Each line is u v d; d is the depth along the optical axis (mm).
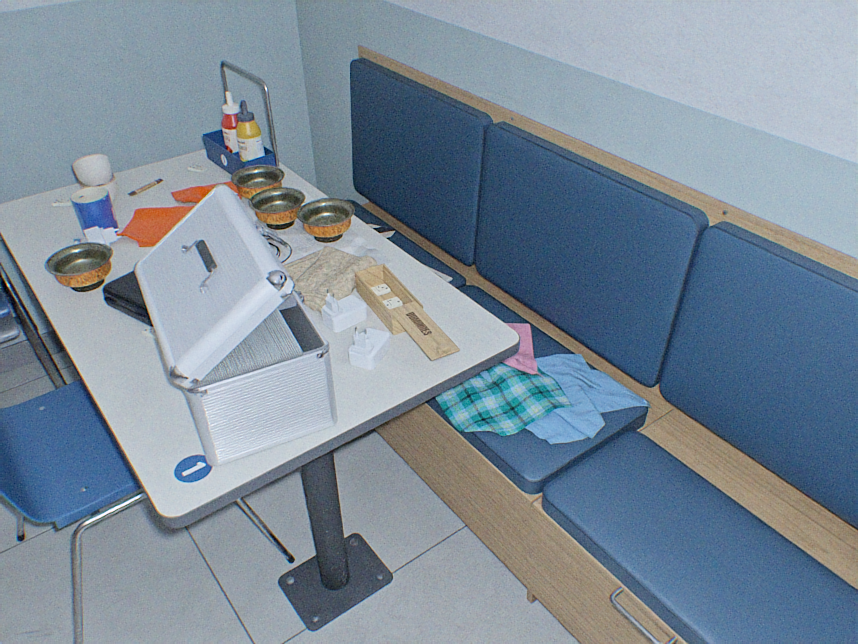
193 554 1875
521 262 1860
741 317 1390
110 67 2206
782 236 1312
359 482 2056
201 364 1010
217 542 1903
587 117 1595
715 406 1506
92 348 1366
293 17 2474
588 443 1554
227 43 2382
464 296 1485
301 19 2461
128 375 1303
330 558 1699
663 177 1478
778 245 1321
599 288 1668
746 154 1322
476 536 1907
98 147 2296
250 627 1713
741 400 1450
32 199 1848
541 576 1616
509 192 1812
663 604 1260
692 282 1459
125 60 2221
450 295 1489
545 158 1678
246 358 1083
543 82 1663
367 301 1459
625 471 1484
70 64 2137
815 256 1275
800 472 1394
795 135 1237
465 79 1883
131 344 1374
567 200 1662
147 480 1109
